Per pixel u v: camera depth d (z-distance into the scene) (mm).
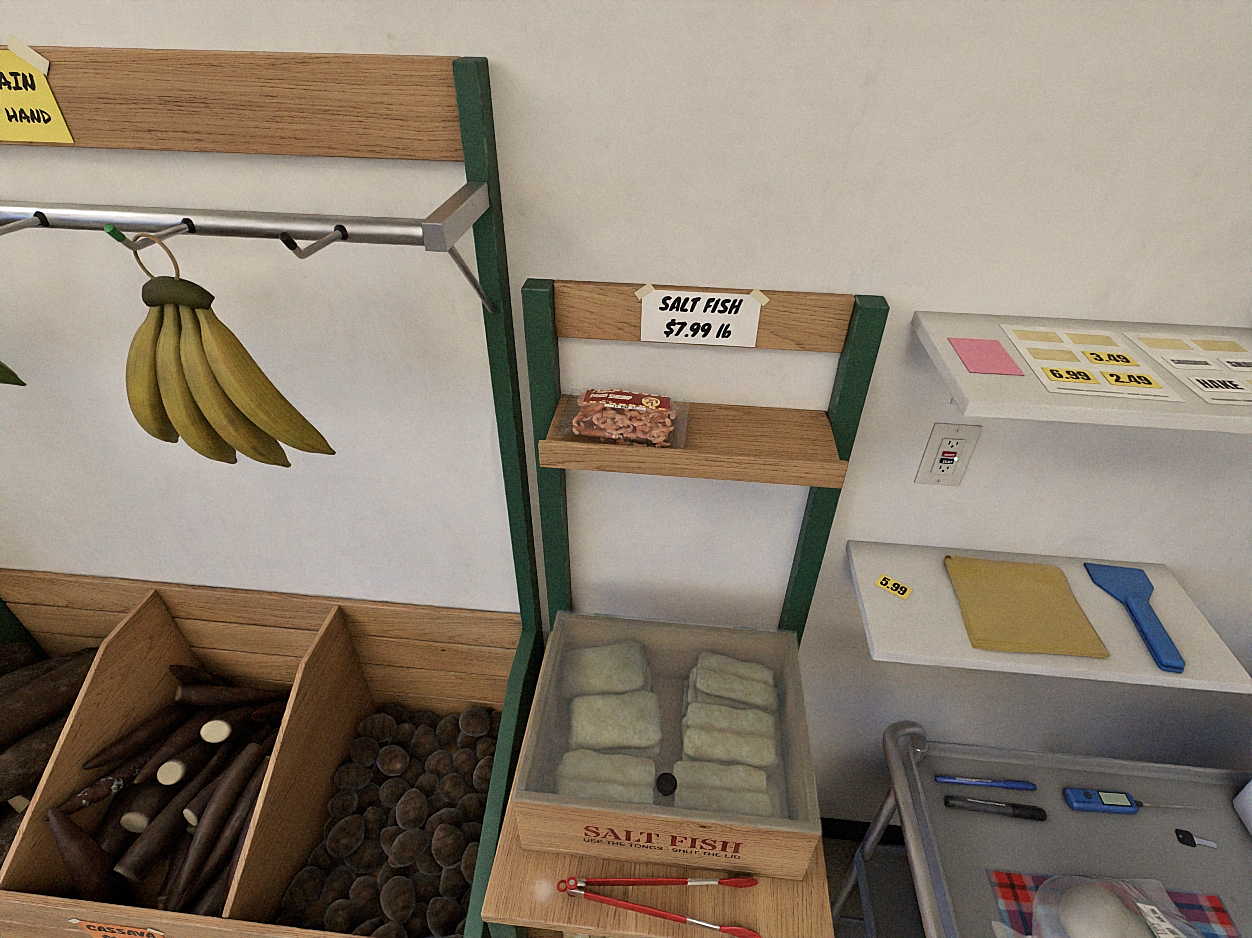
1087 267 843
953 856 938
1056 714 1378
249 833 1132
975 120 760
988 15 702
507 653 1412
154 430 775
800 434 946
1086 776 1035
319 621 1413
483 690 1503
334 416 1107
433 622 1375
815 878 960
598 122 801
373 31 768
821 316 895
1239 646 1209
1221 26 688
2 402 1164
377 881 1282
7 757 1232
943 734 1458
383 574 1332
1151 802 1003
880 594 1051
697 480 1110
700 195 839
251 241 938
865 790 1625
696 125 792
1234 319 863
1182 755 1416
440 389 1054
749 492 1113
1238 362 782
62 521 1335
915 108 759
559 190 853
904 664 1333
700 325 919
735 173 820
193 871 1188
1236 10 679
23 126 849
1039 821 979
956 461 1026
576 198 857
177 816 1272
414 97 784
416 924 1212
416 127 803
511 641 1386
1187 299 854
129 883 1307
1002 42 714
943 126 767
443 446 1122
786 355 958
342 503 1226
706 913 922
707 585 1256
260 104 806
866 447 1037
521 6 739
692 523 1167
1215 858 940
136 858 1214
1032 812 972
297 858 1279
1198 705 1316
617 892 942
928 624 1003
